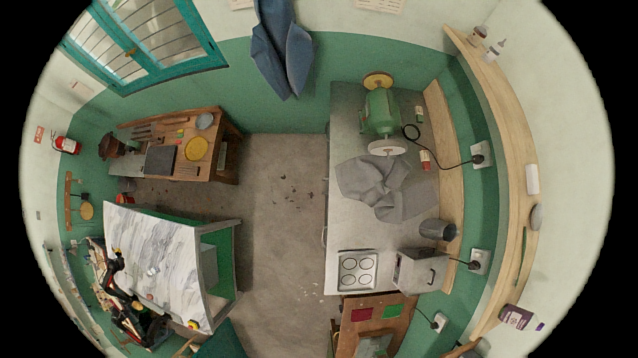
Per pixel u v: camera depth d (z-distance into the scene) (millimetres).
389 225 727
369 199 726
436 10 305
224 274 1223
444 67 618
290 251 1496
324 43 595
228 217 1550
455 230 570
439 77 693
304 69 671
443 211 704
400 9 349
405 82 814
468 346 179
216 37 497
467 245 516
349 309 721
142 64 524
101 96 577
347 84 861
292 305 1379
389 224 727
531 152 244
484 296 316
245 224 1540
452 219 629
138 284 699
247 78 834
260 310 1356
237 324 1297
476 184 525
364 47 600
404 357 509
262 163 1649
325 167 1642
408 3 315
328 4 380
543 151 217
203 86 852
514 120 259
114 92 618
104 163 1167
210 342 787
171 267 757
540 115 206
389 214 732
